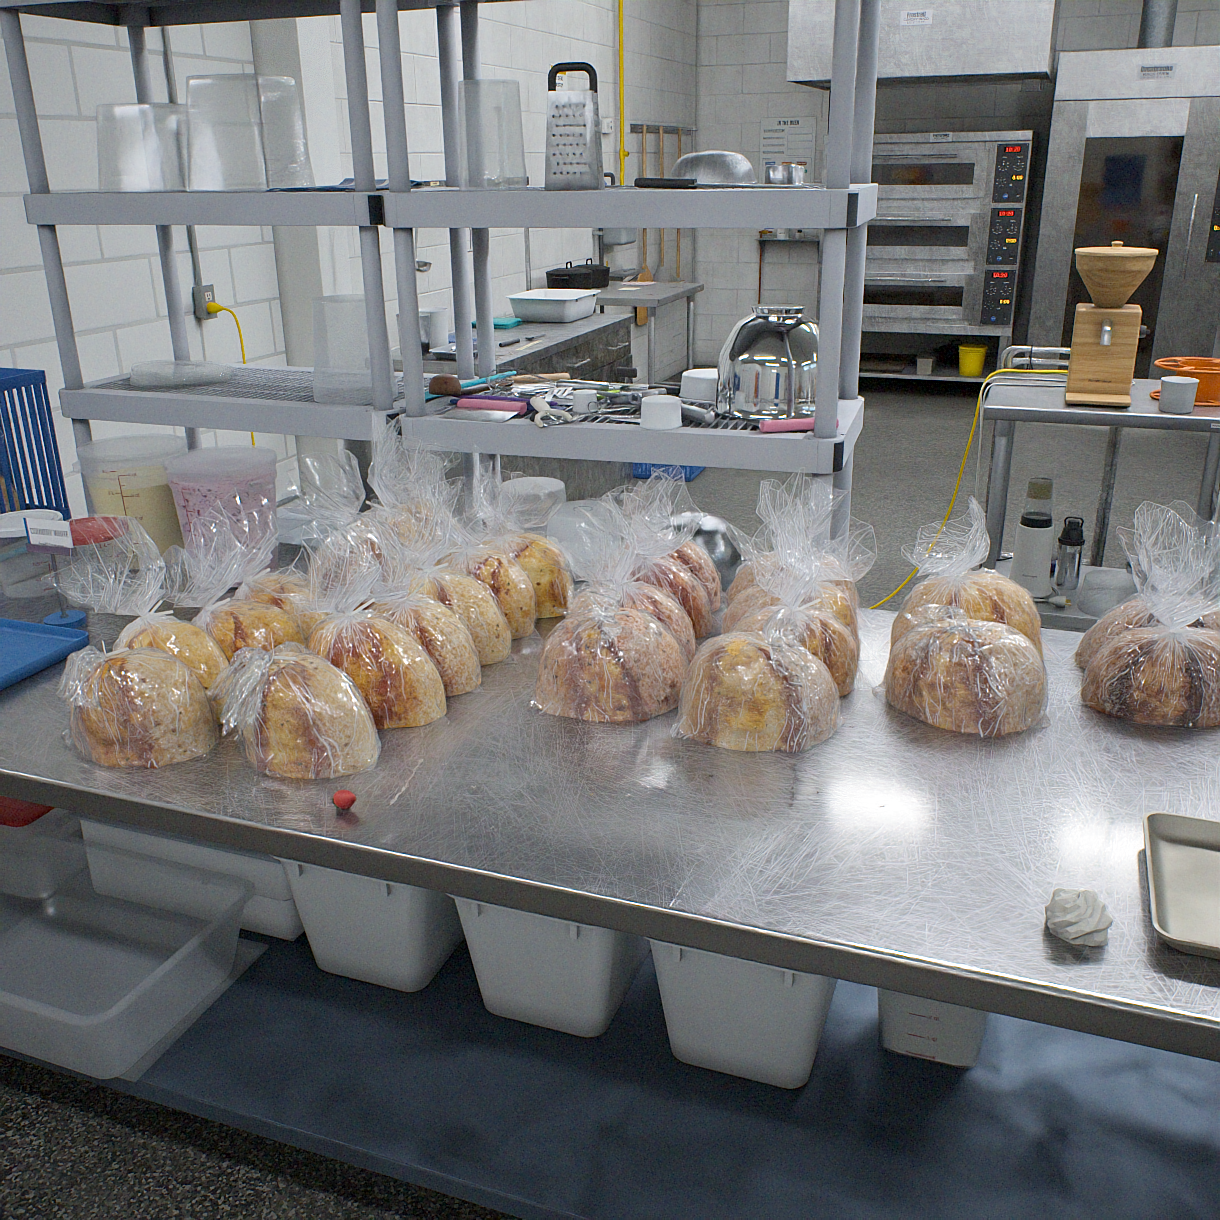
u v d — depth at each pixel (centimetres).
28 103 255.3
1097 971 107.7
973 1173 158.6
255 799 139.1
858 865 124.4
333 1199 192.4
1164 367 348.9
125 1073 178.3
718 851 127.3
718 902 118.6
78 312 354.9
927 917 115.7
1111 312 344.8
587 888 121.2
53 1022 189.2
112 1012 191.2
